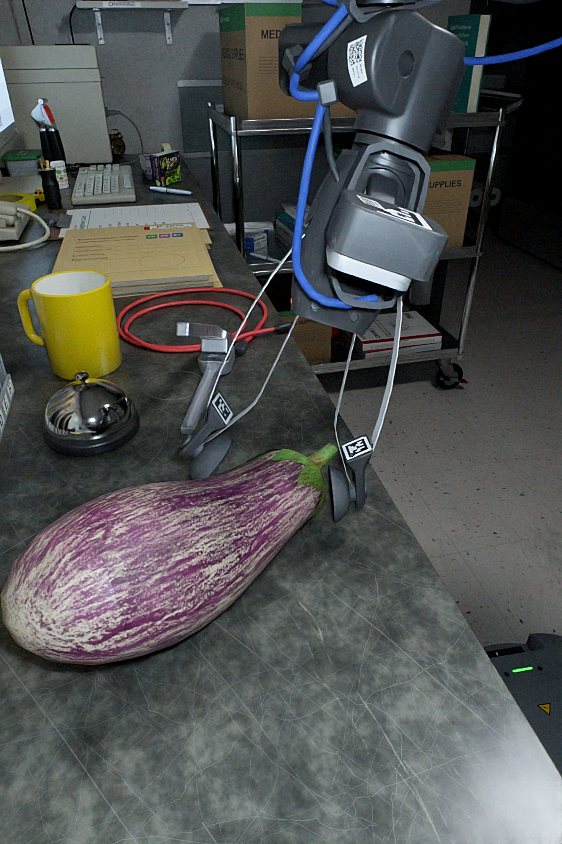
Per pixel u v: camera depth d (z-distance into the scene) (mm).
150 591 284
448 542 1451
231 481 380
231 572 326
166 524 307
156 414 570
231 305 805
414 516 1531
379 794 281
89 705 320
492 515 1532
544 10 3003
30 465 502
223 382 623
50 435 517
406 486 1634
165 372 643
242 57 1436
